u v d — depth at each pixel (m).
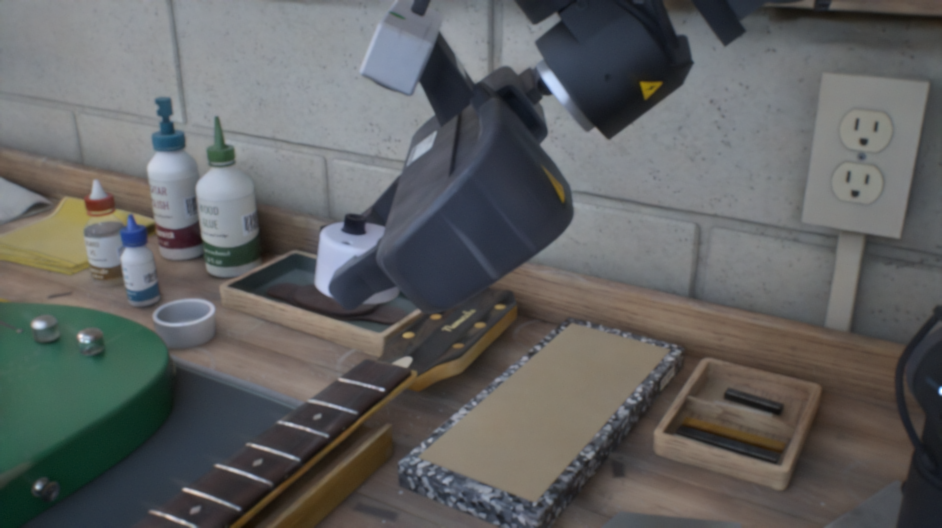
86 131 1.160
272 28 0.946
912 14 0.616
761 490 0.627
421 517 0.605
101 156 1.162
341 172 0.966
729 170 0.750
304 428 0.625
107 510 0.608
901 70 0.660
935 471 0.489
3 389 0.660
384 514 0.608
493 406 0.690
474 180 0.356
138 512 0.606
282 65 0.957
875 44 0.663
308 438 0.615
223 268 0.952
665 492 0.627
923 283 0.703
